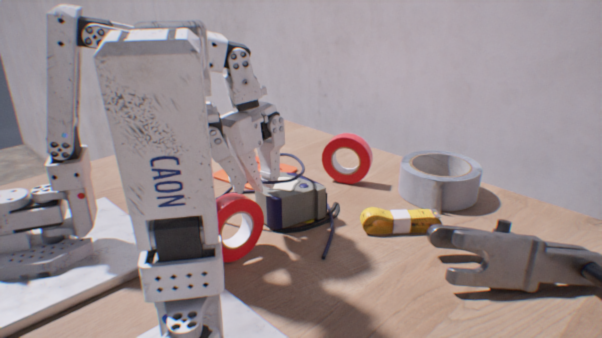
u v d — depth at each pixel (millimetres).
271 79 1163
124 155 265
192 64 243
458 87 808
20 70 2849
